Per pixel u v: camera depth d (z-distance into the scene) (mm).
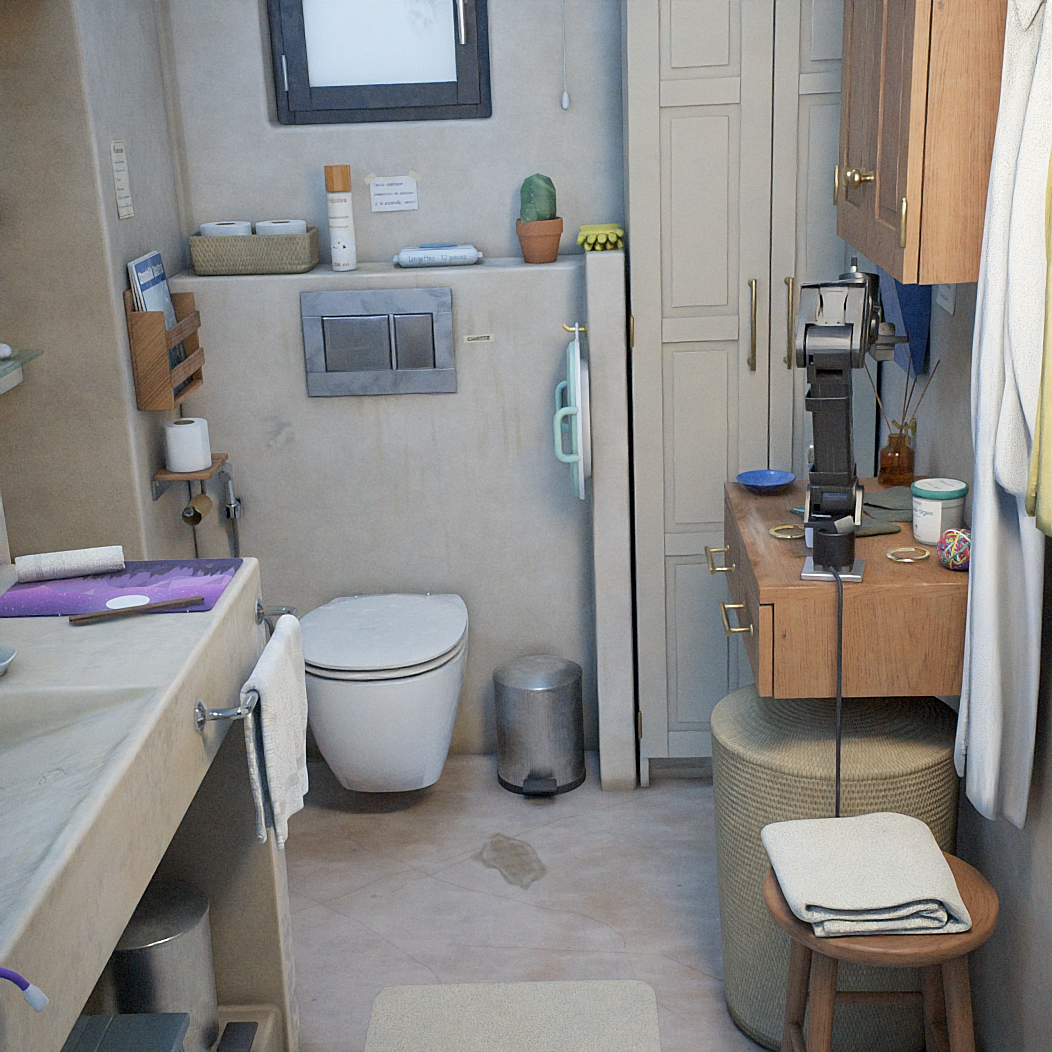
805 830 2359
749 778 2537
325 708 3268
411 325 3530
